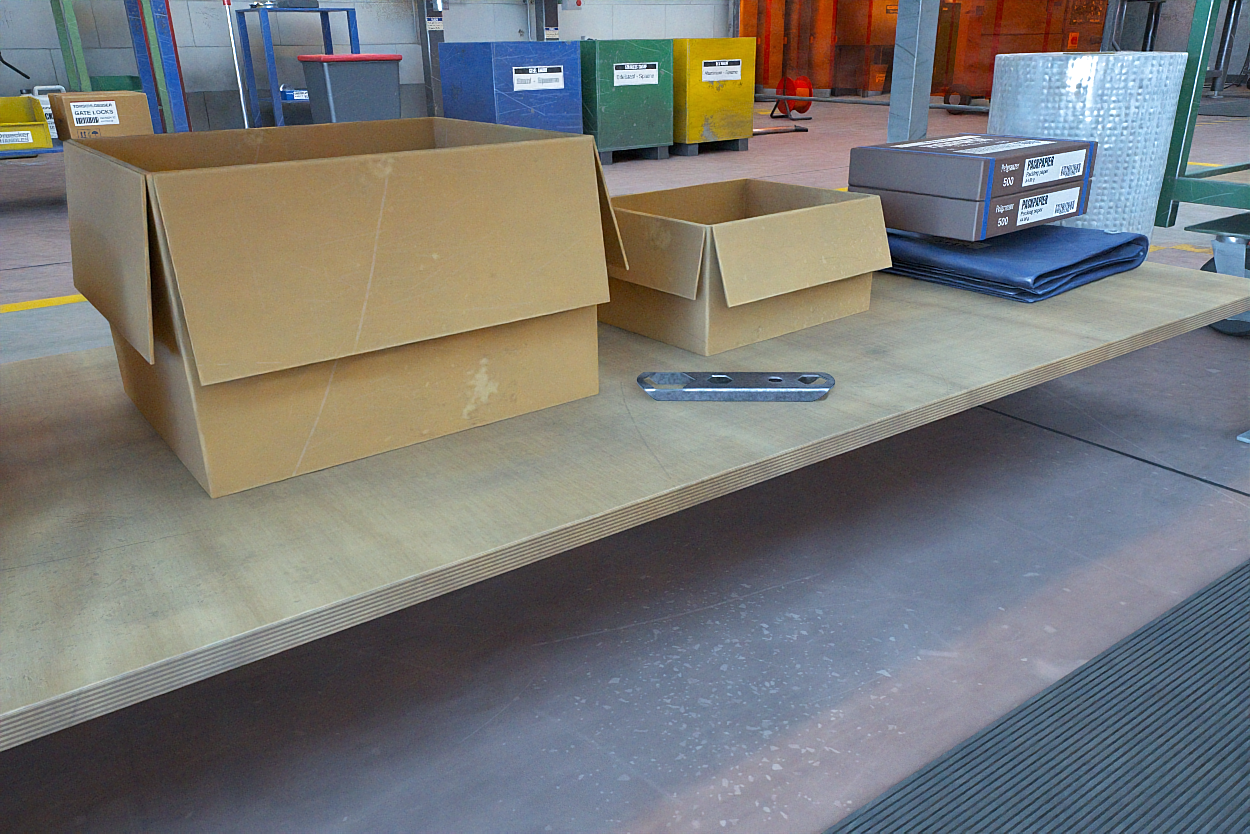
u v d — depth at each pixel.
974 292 1.258
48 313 2.066
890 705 0.830
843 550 1.078
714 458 0.778
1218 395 1.514
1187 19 9.488
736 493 1.215
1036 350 1.028
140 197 0.638
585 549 1.088
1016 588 1.001
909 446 1.345
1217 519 1.135
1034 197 1.306
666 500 0.728
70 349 1.823
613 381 0.955
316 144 0.981
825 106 7.456
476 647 0.917
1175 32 9.602
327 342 0.716
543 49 3.956
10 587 0.610
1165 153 1.624
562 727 0.809
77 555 0.646
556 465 0.770
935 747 0.781
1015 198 1.276
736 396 0.895
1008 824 0.697
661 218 1.018
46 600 0.595
